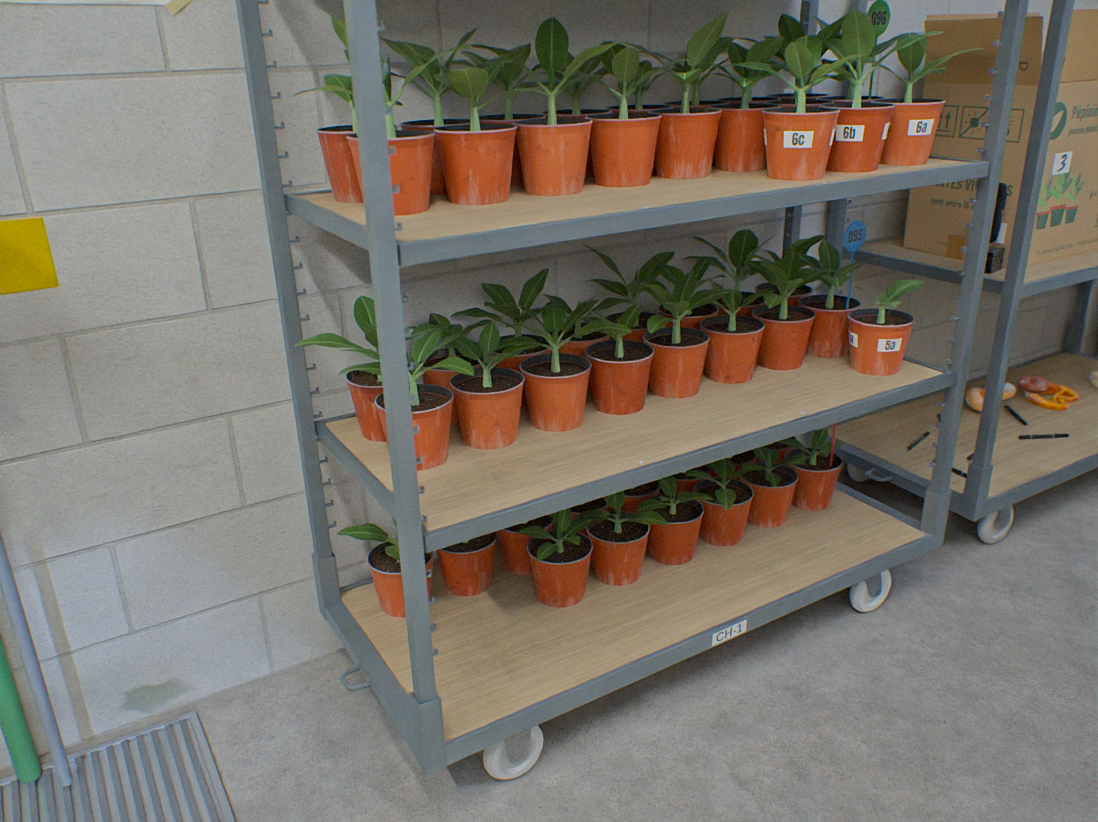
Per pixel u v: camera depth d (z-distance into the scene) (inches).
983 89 85.28
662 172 68.12
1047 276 84.37
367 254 71.67
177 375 66.98
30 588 66.35
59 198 59.41
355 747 70.87
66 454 64.69
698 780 66.84
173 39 59.92
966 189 89.01
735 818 63.53
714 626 71.47
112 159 60.29
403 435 51.06
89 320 62.69
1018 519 100.90
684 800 65.14
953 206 90.62
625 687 76.58
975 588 88.74
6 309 59.85
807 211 95.50
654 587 77.14
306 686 77.75
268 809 65.34
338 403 74.46
